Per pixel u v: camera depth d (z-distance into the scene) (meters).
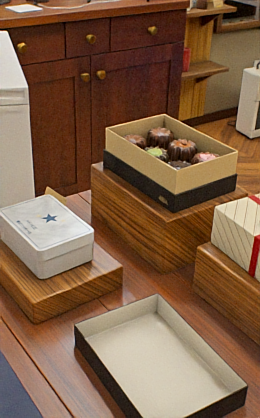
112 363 0.707
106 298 0.818
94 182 0.974
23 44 1.956
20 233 0.790
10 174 1.426
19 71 1.419
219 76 3.360
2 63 1.472
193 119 3.379
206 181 0.856
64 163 2.334
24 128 1.374
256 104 3.145
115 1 2.229
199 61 3.187
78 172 2.389
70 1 2.193
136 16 2.214
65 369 0.698
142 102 2.437
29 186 1.458
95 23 2.120
